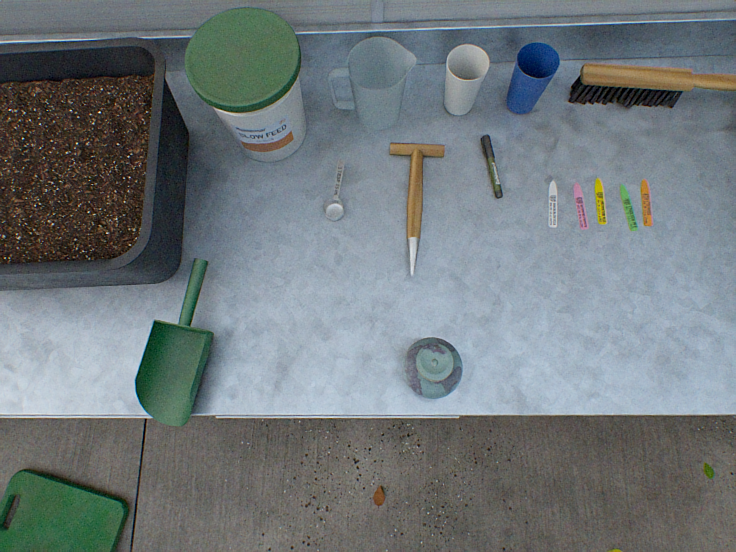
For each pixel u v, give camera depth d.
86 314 0.949
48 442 1.710
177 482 1.656
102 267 0.759
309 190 0.998
